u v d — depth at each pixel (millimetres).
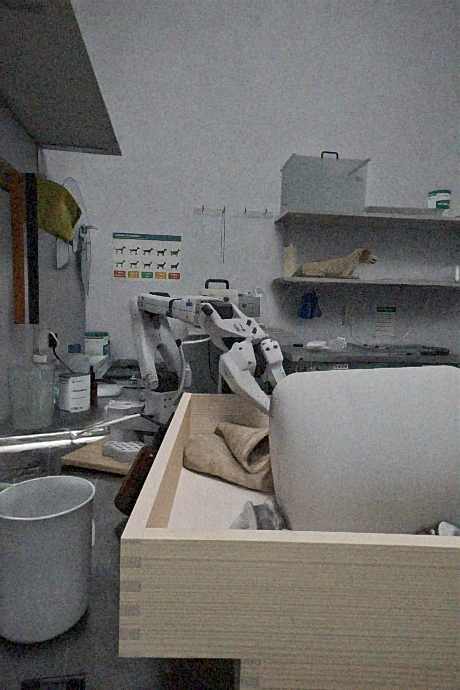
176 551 220
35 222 1142
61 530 308
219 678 289
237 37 2258
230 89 2278
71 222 1300
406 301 2525
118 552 425
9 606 307
